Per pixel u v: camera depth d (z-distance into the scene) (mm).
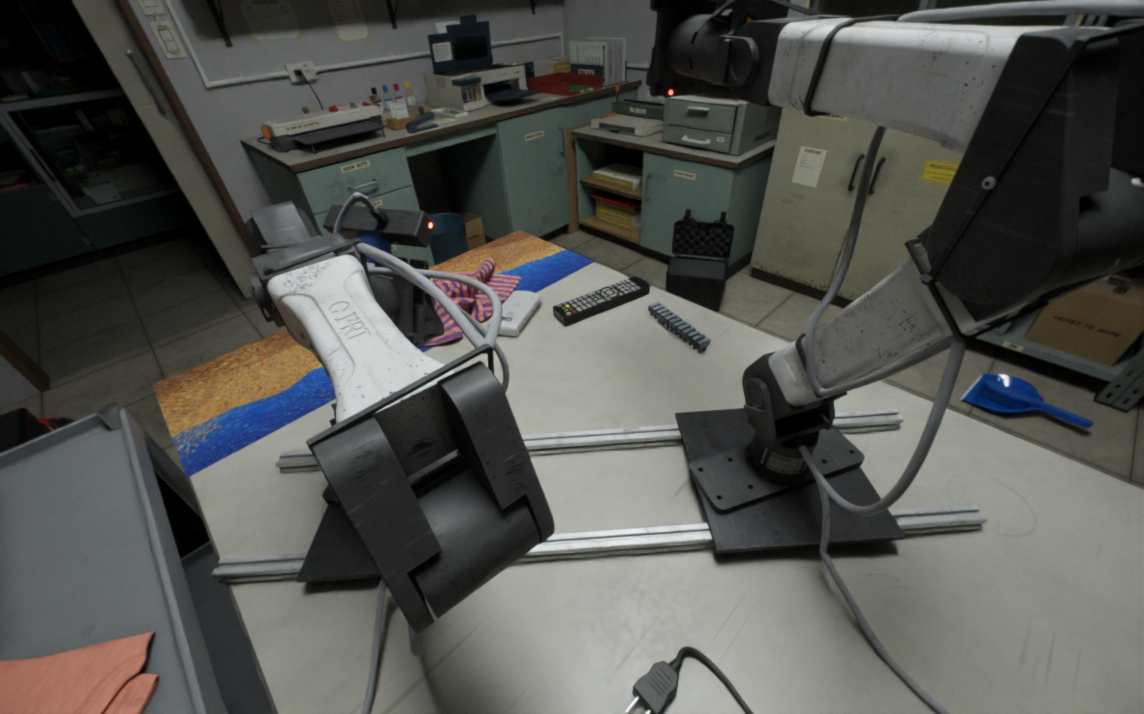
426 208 2852
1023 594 447
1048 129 205
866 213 1835
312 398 724
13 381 1890
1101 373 1562
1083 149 203
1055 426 1534
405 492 218
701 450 571
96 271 2881
